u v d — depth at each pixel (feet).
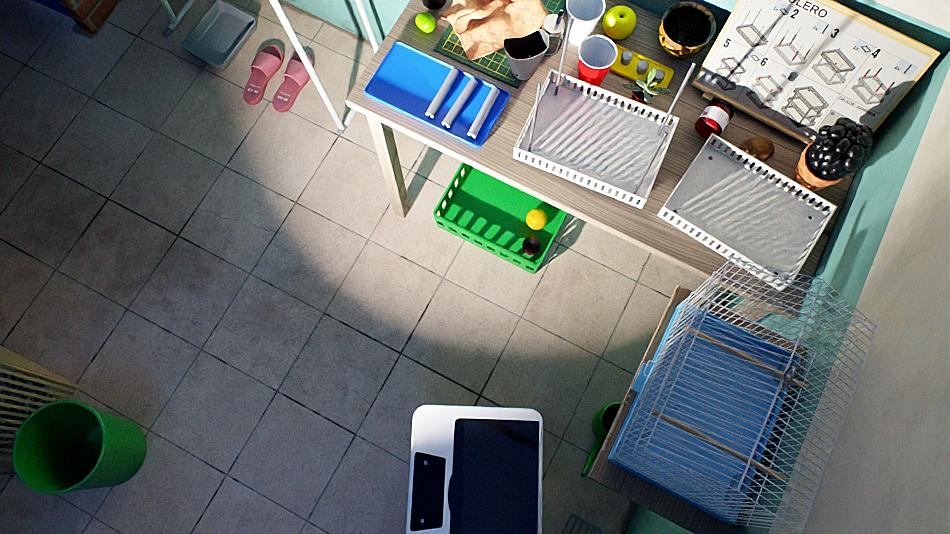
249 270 8.271
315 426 7.767
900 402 3.355
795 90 5.611
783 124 5.809
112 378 7.914
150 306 8.148
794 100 5.659
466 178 8.590
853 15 5.127
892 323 3.837
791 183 5.577
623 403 4.754
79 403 6.796
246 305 8.153
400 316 8.118
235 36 9.153
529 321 8.103
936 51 5.022
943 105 4.676
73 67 9.031
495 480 5.693
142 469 7.638
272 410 7.816
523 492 5.667
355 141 8.743
